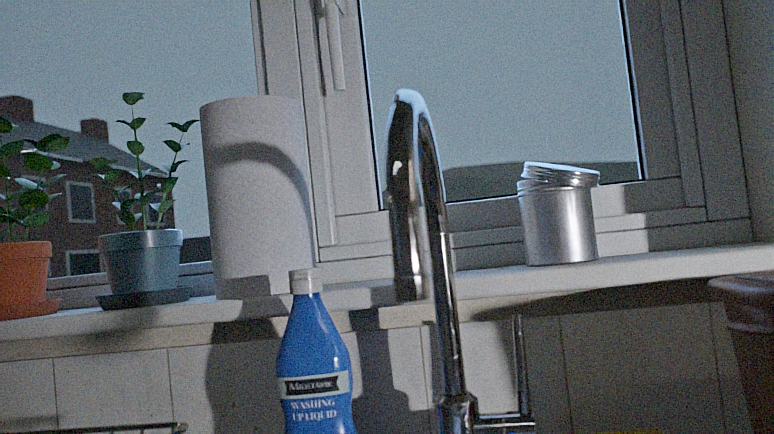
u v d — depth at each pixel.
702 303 0.690
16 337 0.801
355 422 0.748
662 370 0.695
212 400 0.778
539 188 0.760
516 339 0.638
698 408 0.687
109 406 0.800
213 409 0.778
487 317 0.735
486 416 0.638
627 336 0.702
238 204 0.771
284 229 0.779
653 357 0.697
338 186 0.938
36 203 0.886
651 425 0.694
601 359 0.705
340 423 0.658
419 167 0.636
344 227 0.934
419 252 0.452
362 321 0.759
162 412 0.788
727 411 0.682
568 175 0.745
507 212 0.896
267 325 0.778
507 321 0.724
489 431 0.628
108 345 0.812
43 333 0.794
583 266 0.693
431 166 0.633
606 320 0.706
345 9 0.939
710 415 0.685
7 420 0.823
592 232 0.764
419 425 0.736
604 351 0.705
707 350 0.688
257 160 0.774
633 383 0.699
